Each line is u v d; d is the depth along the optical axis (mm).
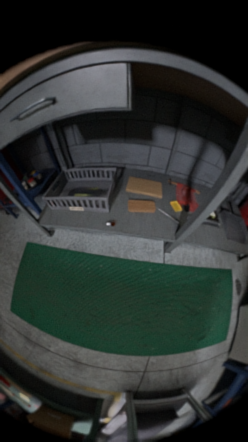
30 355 417
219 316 473
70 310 586
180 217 608
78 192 714
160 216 614
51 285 651
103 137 625
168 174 790
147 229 583
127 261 697
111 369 413
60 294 627
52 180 1083
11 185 833
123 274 666
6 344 416
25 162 809
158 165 775
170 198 672
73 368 409
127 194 693
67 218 640
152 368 395
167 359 413
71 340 503
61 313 577
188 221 425
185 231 452
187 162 657
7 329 486
